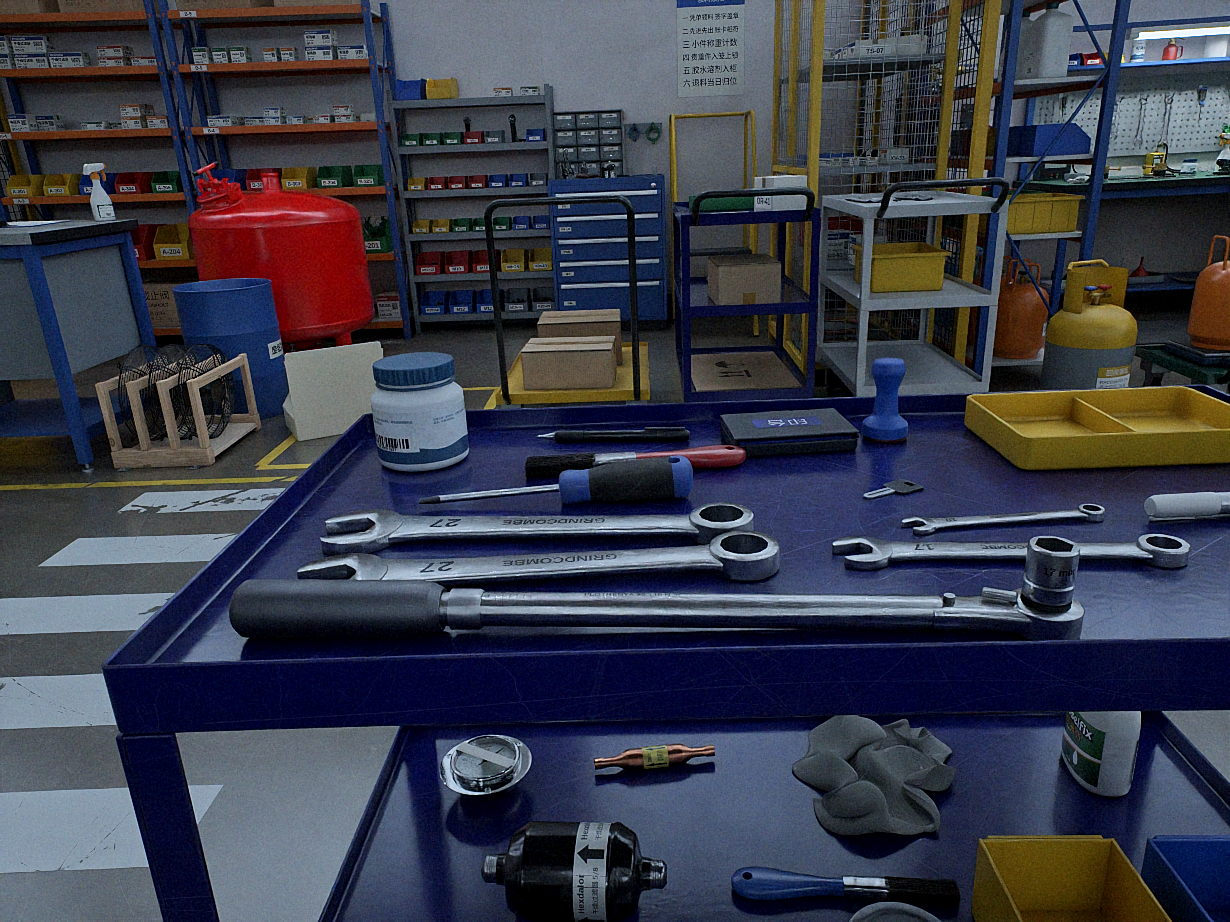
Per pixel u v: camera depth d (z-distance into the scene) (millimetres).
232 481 3304
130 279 3833
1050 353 3462
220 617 539
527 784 907
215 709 460
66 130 5846
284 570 597
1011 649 441
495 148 5560
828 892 755
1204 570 547
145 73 5281
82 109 5801
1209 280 3511
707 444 813
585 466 745
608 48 5619
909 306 3283
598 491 677
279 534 655
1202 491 663
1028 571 477
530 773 923
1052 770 899
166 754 470
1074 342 3358
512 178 5760
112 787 1702
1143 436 704
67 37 5662
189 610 538
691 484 680
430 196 5664
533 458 758
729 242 6006
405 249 5884
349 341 4987
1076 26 5180
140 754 470
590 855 717
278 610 494
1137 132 5705
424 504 700
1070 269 3388
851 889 751
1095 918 727
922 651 442
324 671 452
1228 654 439
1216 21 5165
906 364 3769
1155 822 830
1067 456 710
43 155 5901
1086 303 3440
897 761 894
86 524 2963
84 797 1679
